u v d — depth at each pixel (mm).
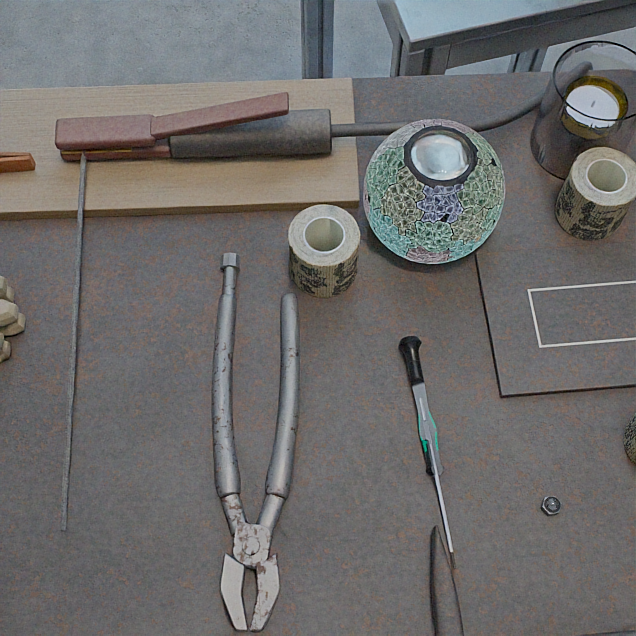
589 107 666
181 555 584
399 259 672
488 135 717
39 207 682
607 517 589
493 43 827
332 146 701
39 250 680
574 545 582
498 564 578
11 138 709
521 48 845
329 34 1313
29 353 645
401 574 577
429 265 669
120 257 677
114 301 661
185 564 582
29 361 643
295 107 717
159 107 719
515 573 576
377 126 684
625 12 837
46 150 704
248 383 633
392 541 585
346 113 713
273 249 677
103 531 591
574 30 841
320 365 637
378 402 625
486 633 561
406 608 568
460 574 576
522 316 644
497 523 589
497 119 697
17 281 670
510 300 649
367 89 738
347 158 696
